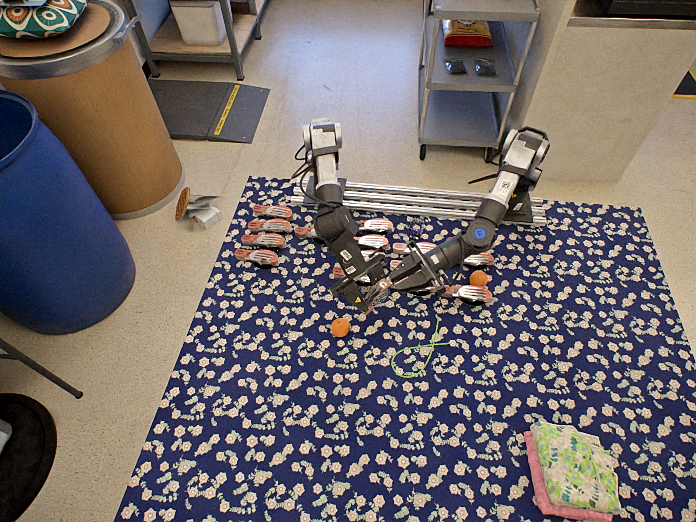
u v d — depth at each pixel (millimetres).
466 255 993
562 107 2205
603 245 1352
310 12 3885
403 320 1205
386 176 2608
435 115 2710
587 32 1913
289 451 1005
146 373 1890
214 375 1117
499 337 1170
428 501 941
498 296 1247
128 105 2033
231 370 1124
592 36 1925
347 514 929
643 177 2574
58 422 1770
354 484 963
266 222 1385
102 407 1804
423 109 2397
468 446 1007
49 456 1672
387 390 1088
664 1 1797
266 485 964
